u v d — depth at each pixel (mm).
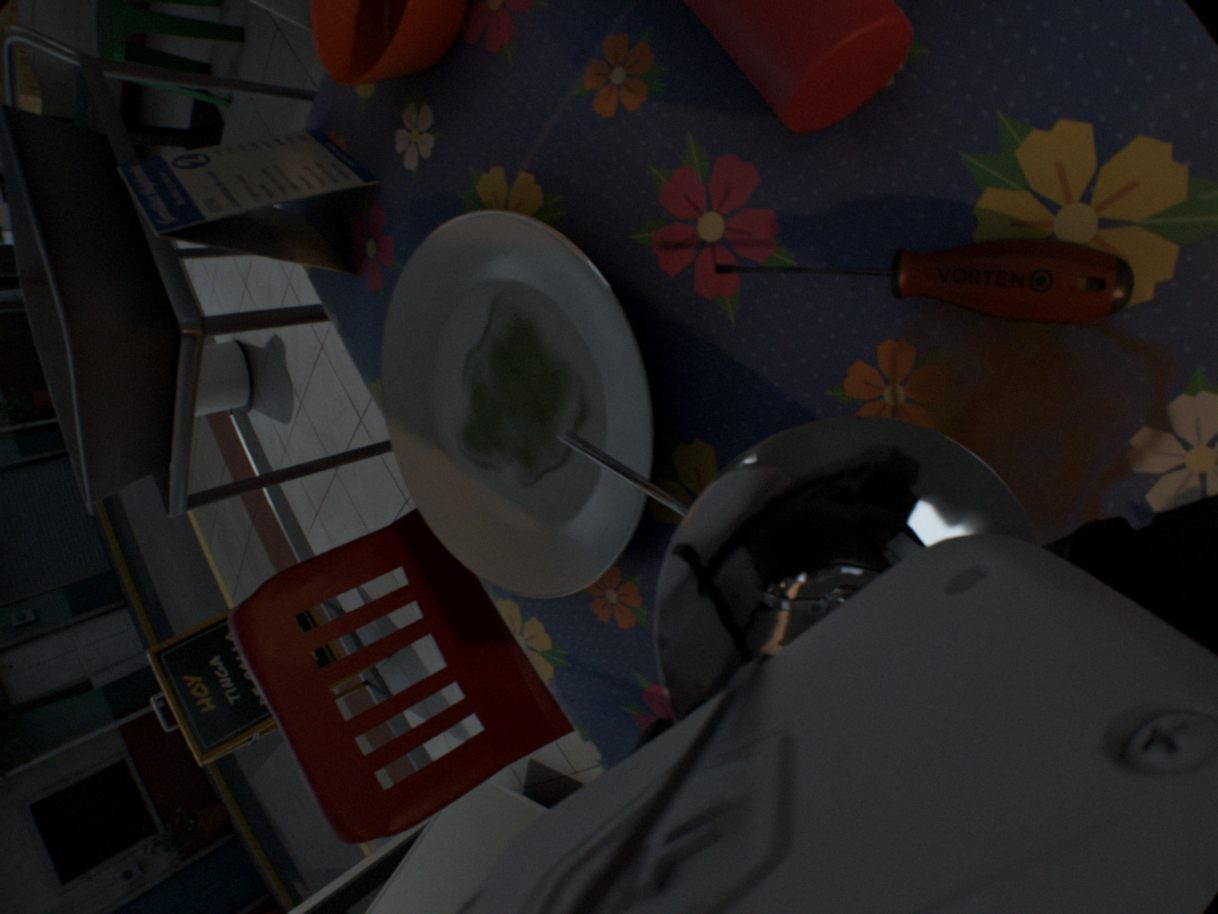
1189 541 60
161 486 871
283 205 472
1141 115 144
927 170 187
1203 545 58
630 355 265
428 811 739
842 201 209
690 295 261
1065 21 148
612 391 290
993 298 167
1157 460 163
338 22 311
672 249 260
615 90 255
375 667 2362
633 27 240
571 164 281
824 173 211
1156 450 163
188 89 1926
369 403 1859
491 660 898
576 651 370
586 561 319
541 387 322
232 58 1996
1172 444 160
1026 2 153
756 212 232
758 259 237
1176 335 152
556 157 285
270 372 2315
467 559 382
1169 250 148
